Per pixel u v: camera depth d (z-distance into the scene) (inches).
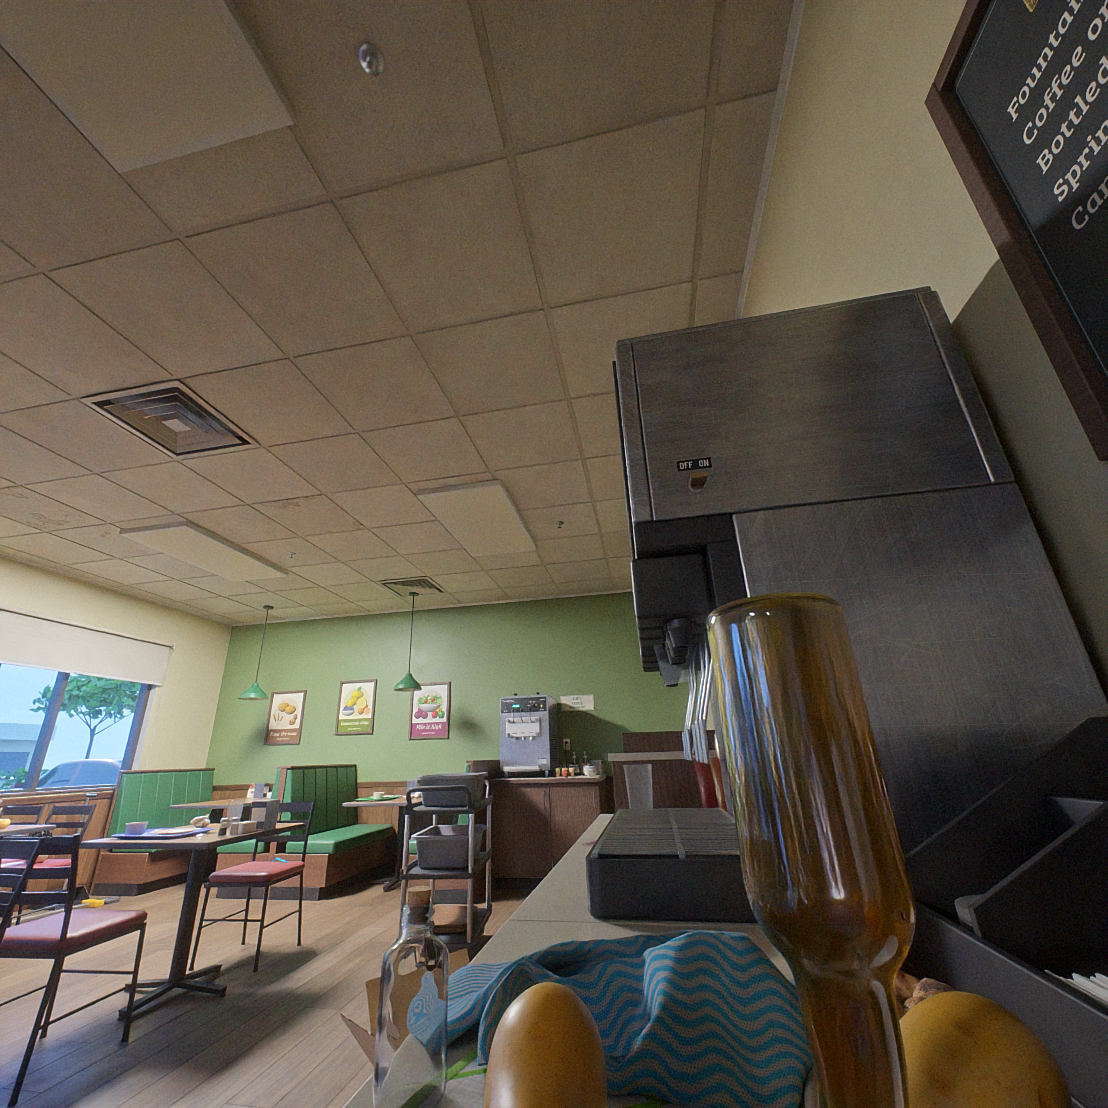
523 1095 8.27
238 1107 68.76
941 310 30.81
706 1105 10.56
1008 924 13.48
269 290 81.04
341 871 182.06
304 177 65.61
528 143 62.94
